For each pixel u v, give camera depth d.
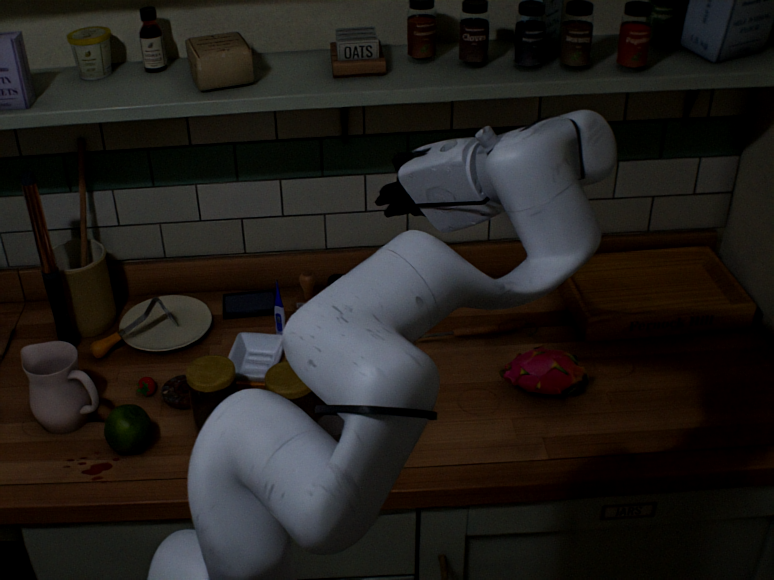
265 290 1.697
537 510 1.309
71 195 1.628
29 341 1.632
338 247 1.690
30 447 1.395
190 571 0.885
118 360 1.568
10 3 1.442
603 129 0.880
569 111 1.540
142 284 1.719
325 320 0.747
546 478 1.271
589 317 1.500
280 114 1.544
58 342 1.418
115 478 1.328
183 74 1.424
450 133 1.563
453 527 1.328
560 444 1.326
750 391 1.390
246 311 1.644
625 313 1.502
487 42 1.352
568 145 0.845
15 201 1.635
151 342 1.595
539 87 1.310
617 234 1.680
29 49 1.485
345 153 1.585
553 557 1.381
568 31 1.305
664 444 1.309
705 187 1.619
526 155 0.817
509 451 1.322
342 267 1.699
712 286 1.621
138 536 1.339
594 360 1.482
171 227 1.665
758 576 1.402
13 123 1.340
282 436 0.771
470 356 1.514
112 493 1.303
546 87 1.310
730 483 1.271
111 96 1.366
